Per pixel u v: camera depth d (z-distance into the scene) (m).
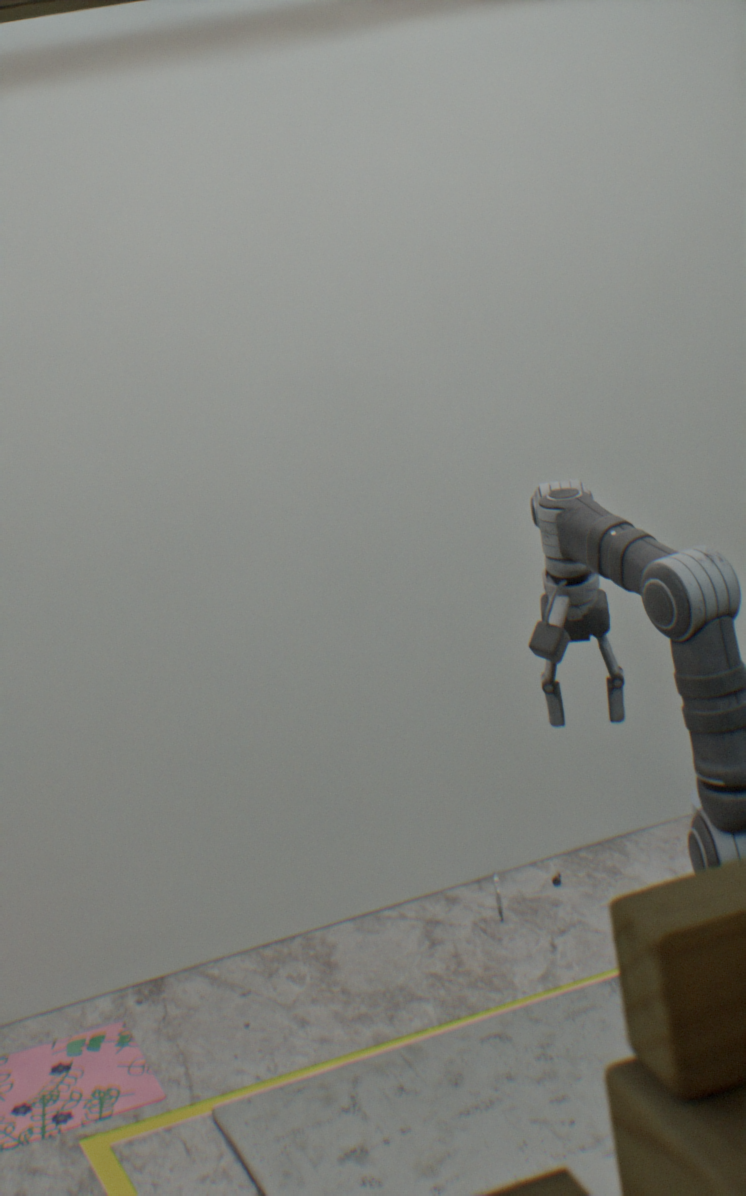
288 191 2.101
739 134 2.258
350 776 2.145
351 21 2.115
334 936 2.119
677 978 0.270
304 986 2.028
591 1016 1.878
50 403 2.033
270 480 2.106
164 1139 1.804
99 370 2.047
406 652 2.159
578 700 2.223
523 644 2.200
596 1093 1.757
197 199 2.072
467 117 2.159
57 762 2.048
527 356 2.190
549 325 2.196
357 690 2.144
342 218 2.120
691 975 0.271
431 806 2.174
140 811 2.076
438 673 2.171
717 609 1.563
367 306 2.132
